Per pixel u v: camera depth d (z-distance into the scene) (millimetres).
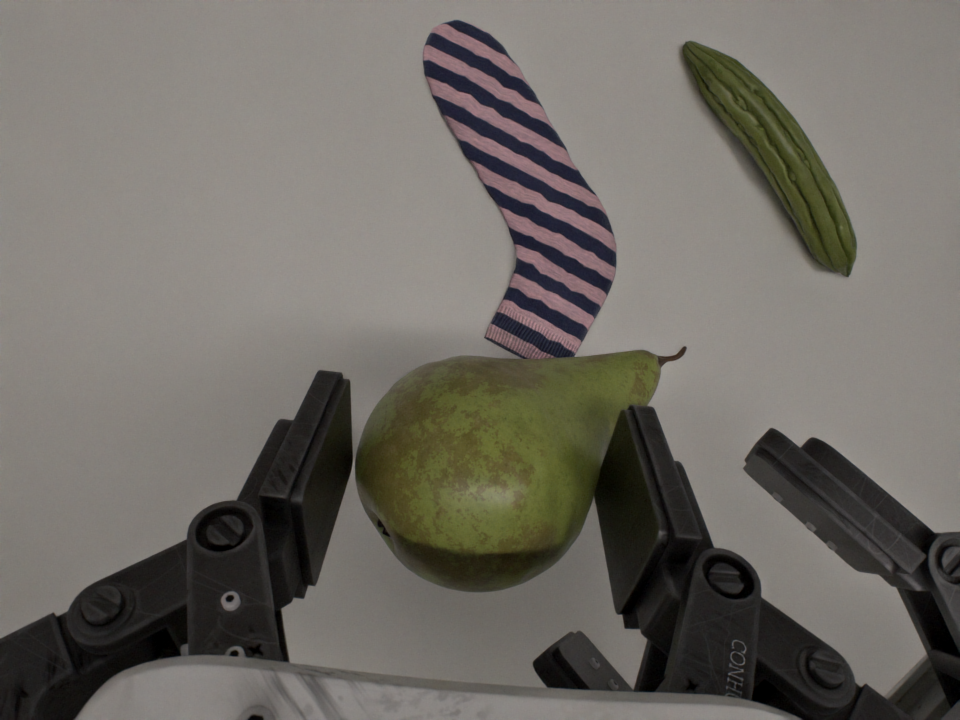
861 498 105
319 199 293
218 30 275
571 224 310
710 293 343
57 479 277
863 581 391
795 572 376
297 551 96
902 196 369
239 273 288
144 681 55
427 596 323
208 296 286
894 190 367
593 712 59
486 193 310
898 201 369
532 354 317
